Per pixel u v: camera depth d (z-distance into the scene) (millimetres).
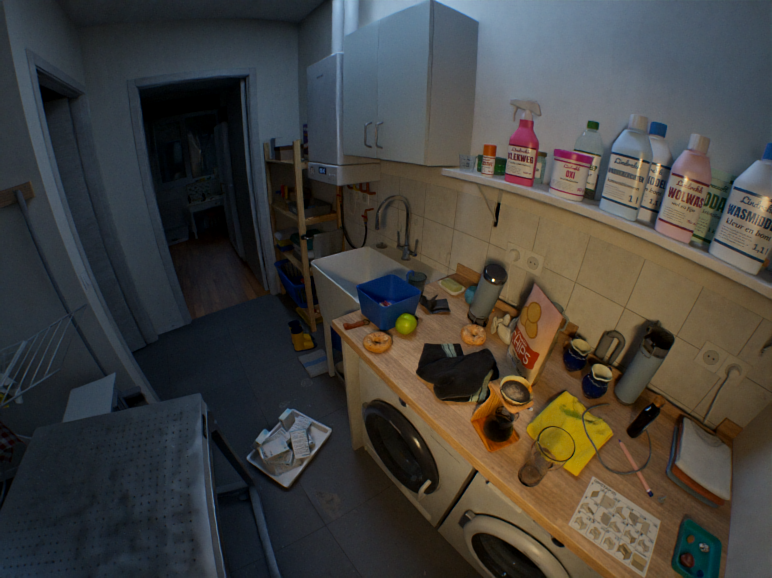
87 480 500
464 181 1164
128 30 1088
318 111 1408
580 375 787
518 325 781
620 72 526
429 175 1312
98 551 363
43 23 534
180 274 3296
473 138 1045
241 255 3535
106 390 1035
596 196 744
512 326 927
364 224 1780
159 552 413
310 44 1719
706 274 519
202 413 806
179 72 1469
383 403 1057
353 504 1237
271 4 1365
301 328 2159
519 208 999
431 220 1399
